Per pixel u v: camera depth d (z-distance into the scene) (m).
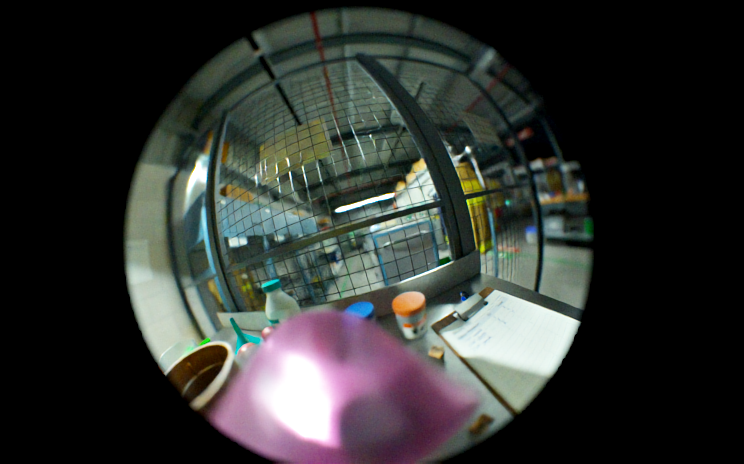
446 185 0.350
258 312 0.365
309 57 0.593
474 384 0.072
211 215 0.358
